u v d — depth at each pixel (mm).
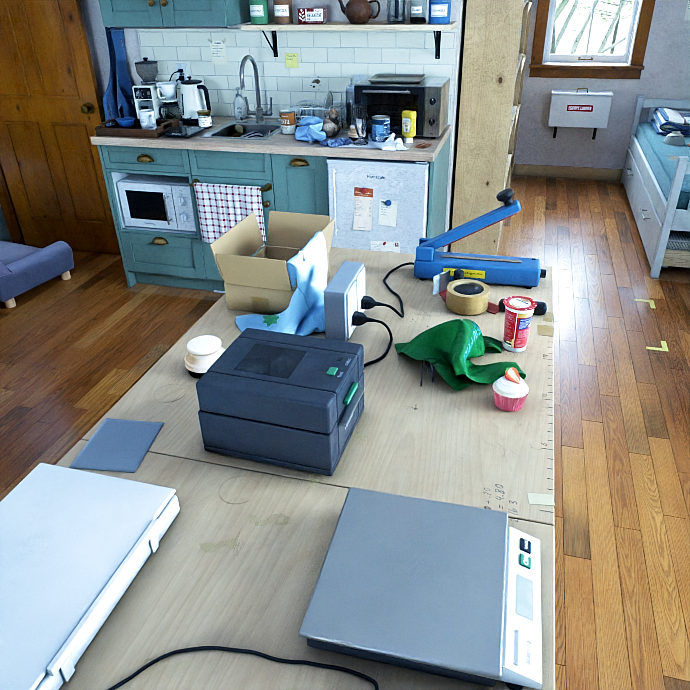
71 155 3964
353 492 970
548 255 4104
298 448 1044
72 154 3959
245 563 911
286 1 3152
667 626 1799
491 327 1488
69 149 3946
